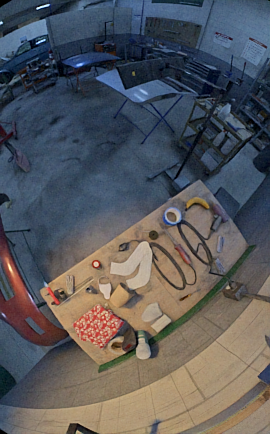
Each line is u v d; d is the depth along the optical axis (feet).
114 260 2.443
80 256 5.172
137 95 3.956
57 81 9.023
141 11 4.046
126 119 7.303
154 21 4.879
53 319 4.341
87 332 1.875
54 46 5.492
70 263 5.063
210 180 6.528
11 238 5.044
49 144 6.520
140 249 2.498
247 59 3.937
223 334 1.243
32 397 0.808
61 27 3.759
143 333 1.984
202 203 2.759
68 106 7.570
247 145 7.760
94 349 1.931
